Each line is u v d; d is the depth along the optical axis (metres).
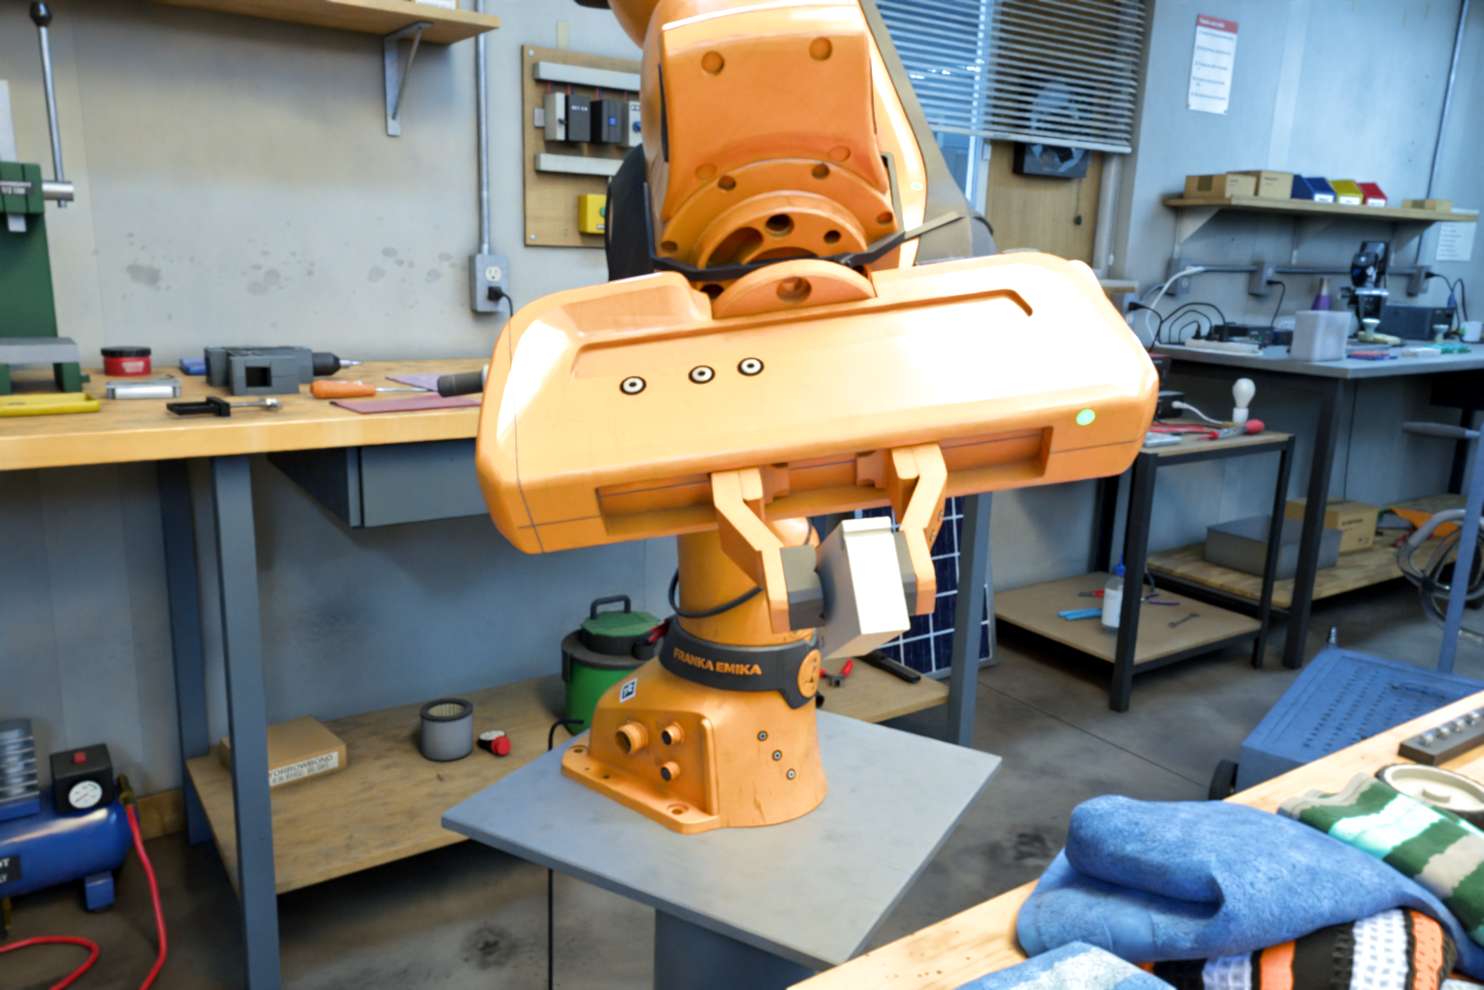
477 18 1.970
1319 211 3.701
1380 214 3.865
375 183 2.176
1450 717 0.806
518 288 2.385
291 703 2.287
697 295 0.354
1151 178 3.508
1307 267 4.074
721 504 0.308
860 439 0.313
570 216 2.404
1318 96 3.929
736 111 0.340
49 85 1.627
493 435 0.319
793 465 0.328
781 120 0.345
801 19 0.327
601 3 0.769
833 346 0.336
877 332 0.343
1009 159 3.278
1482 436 2.692
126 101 1.920
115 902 1.971
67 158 1.888
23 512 1.955
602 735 0.910
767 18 0.327
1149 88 3.416
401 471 1.647
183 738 2.103
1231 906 0.452
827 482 0.336
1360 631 3.648
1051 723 2.841
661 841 0.820
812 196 0.368
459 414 1.638
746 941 0.722
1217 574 3.595
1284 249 4.005
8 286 1.688
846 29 0.328
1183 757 2.678
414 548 2.369
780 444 0.313
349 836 1.865
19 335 1.708
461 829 0.840
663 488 0.329
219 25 1.975
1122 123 3.470
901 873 0.789
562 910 1.982
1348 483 4.612
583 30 2.354
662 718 0.862
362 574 2.316
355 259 2.182
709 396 0.326
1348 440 4.541
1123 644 2.890
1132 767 2.615
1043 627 3.144
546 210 2.370
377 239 2.199
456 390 0.360
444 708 2.195
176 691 2.105
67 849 1.889
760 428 0.315
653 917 1.970
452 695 2.442
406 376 1.980
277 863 1.781
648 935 1.919
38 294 1.711
